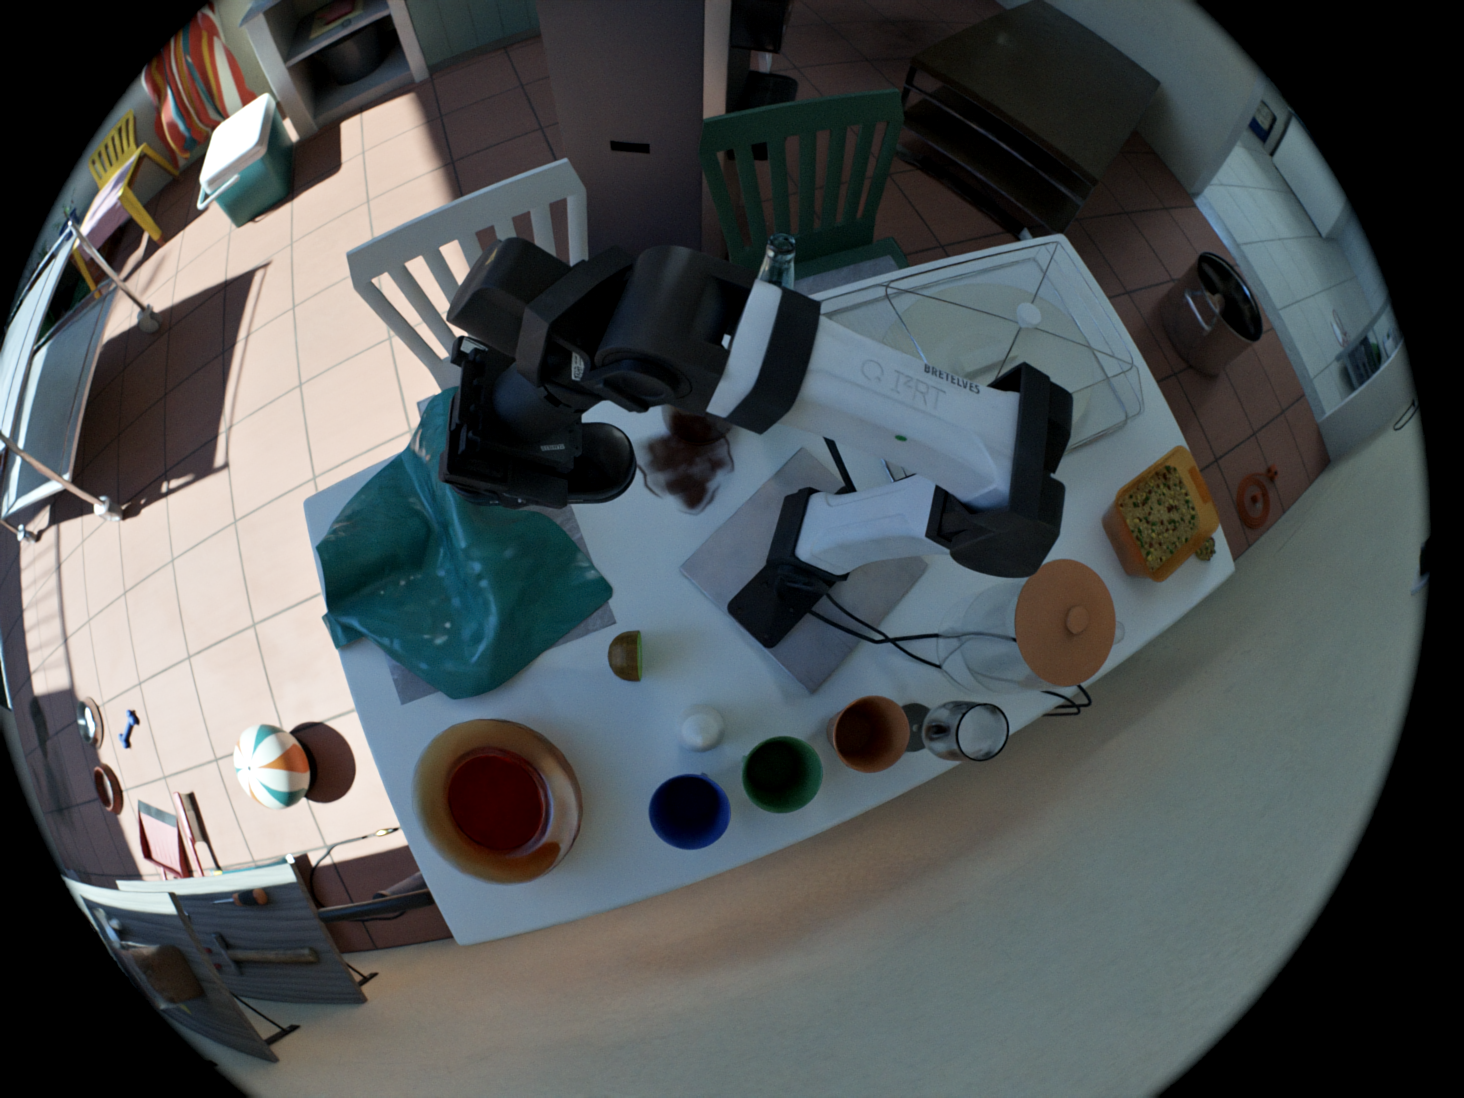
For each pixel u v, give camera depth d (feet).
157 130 4.938
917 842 3.192
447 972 3.401
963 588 2.638
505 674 2.477
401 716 2.499
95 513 5.180
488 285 1.120
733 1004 2.068
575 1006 2.454
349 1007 2.723
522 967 3.263
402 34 5.574
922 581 2.644
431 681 2.449
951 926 2.014
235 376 5.524
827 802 2.445
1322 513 3.894
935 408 1.163
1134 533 2.559
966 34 4.927
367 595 2.533
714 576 2.615
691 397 1.222
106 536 5.119
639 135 3.916
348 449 5.330
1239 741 1.899
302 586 5.050
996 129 5.674
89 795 4.349
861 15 6.898
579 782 2.457
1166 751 2.393
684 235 4.961
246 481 5.263
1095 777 2.685
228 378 5.521
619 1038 1.993
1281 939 0.582
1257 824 1.249
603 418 2.789
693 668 2.563
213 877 2.929
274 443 5.348
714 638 2.590
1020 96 4.677
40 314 2.928
